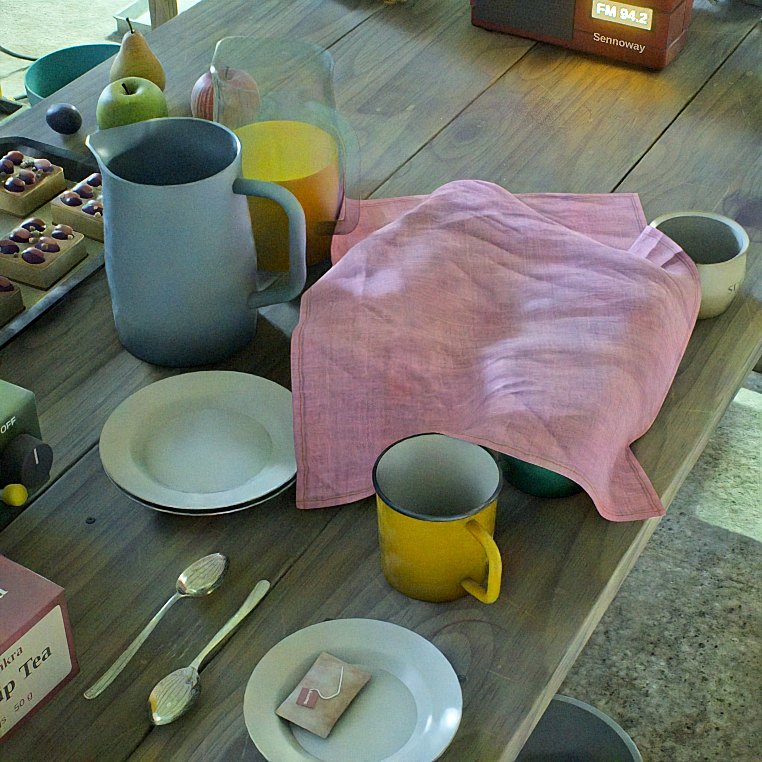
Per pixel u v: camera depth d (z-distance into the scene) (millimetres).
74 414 1146
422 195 1394
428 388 1060
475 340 1100
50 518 1055
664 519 2153
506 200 1208
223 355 1192
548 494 1064
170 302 1145
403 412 1055
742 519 2152
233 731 907
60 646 916
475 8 1655
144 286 1142
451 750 895
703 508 2171
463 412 1052
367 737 898
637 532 1042
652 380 1089
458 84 1574
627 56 1596
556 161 1447
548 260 1157
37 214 1365
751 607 2017
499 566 931
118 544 1034
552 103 1540
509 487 1079
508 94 1556
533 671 943
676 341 1138
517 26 1641
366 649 944
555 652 956
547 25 1622
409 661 934
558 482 1056
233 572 1013
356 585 1003
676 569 2074
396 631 949
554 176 1424
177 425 1119
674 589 2044
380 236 1163
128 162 1177
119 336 1206
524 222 1186
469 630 971
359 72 1597
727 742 1840
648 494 1071
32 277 1265
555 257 1159
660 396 1125
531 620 977
